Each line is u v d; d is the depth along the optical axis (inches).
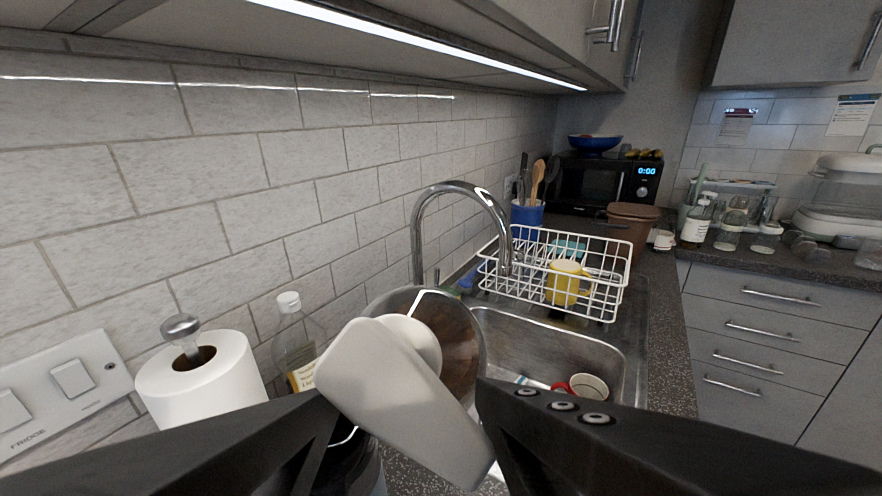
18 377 10.72
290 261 19.51
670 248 42.79
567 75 27.88
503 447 2.99
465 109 34.09
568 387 26.82
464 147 35.59
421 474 17.38
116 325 13.01
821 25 37.31
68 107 10.74
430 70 22.65
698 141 56.81
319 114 19.18
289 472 2.63
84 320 12.14
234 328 17.33
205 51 13.71
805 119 48.91
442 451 2.67
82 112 11.04
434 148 30.52
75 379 11.83
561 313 31.24
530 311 31.70
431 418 2.74
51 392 11.48
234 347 13.48
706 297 45.94
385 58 17.41
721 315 45.67
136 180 12.66
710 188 58.32
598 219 57.36
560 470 2.05
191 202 14.44
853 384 40.42
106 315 12.67
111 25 9.82
